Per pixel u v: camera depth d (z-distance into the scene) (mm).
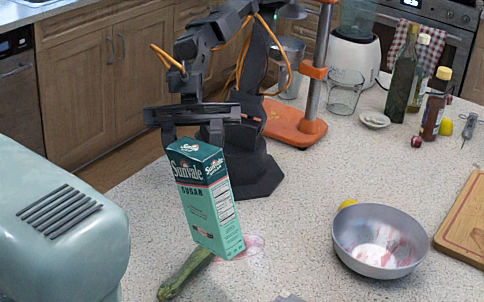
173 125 852
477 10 2690
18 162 607
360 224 1111
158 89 3052
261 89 3769
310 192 1240
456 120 1605
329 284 999
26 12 2131
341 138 1455
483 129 1571
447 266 1057
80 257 525
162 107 844
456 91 2929
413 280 1019
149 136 3142
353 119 1551
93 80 2586
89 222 539
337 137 1458
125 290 948
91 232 537
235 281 990
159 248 1047
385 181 1299
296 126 1441
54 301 518
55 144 2516
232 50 3607
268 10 1154
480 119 1626
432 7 2818
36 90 2308
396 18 2902
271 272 1016
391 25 2992
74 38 2388
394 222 1102
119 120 2858
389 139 1472
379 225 1112
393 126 1536
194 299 945
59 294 515
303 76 1772
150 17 2767
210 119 849
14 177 582
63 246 512
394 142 1460
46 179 585
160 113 881
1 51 2070
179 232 1092
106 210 559
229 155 1190
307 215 1169
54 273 504
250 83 1186
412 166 1365
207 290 965
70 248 516
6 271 518
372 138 1469
